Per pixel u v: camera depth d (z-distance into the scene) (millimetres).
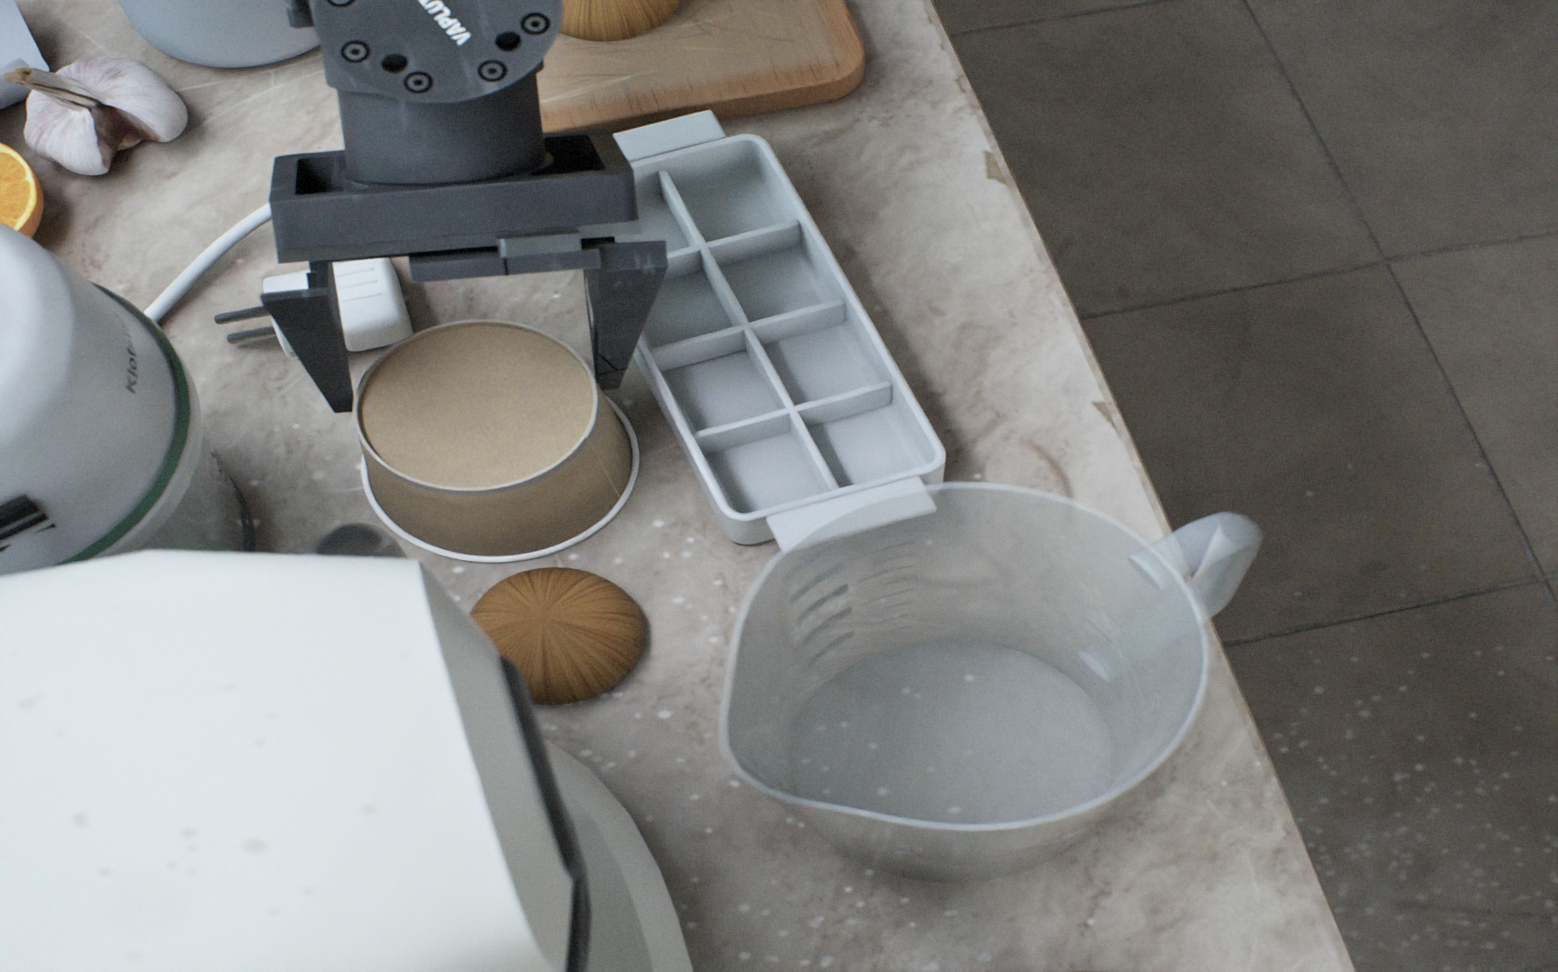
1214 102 1943
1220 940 754
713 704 795
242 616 471
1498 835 1662
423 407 785
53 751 454
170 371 704
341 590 479
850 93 902
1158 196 1904
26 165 863
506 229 707
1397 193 1900
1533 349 1834
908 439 831
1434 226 1885
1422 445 1800
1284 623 1740
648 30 894
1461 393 1819
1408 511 1776
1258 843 768
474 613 794
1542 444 1797
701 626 808
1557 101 1937
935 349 852
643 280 727
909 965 754
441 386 788
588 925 574
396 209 700
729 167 875
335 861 448
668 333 853
